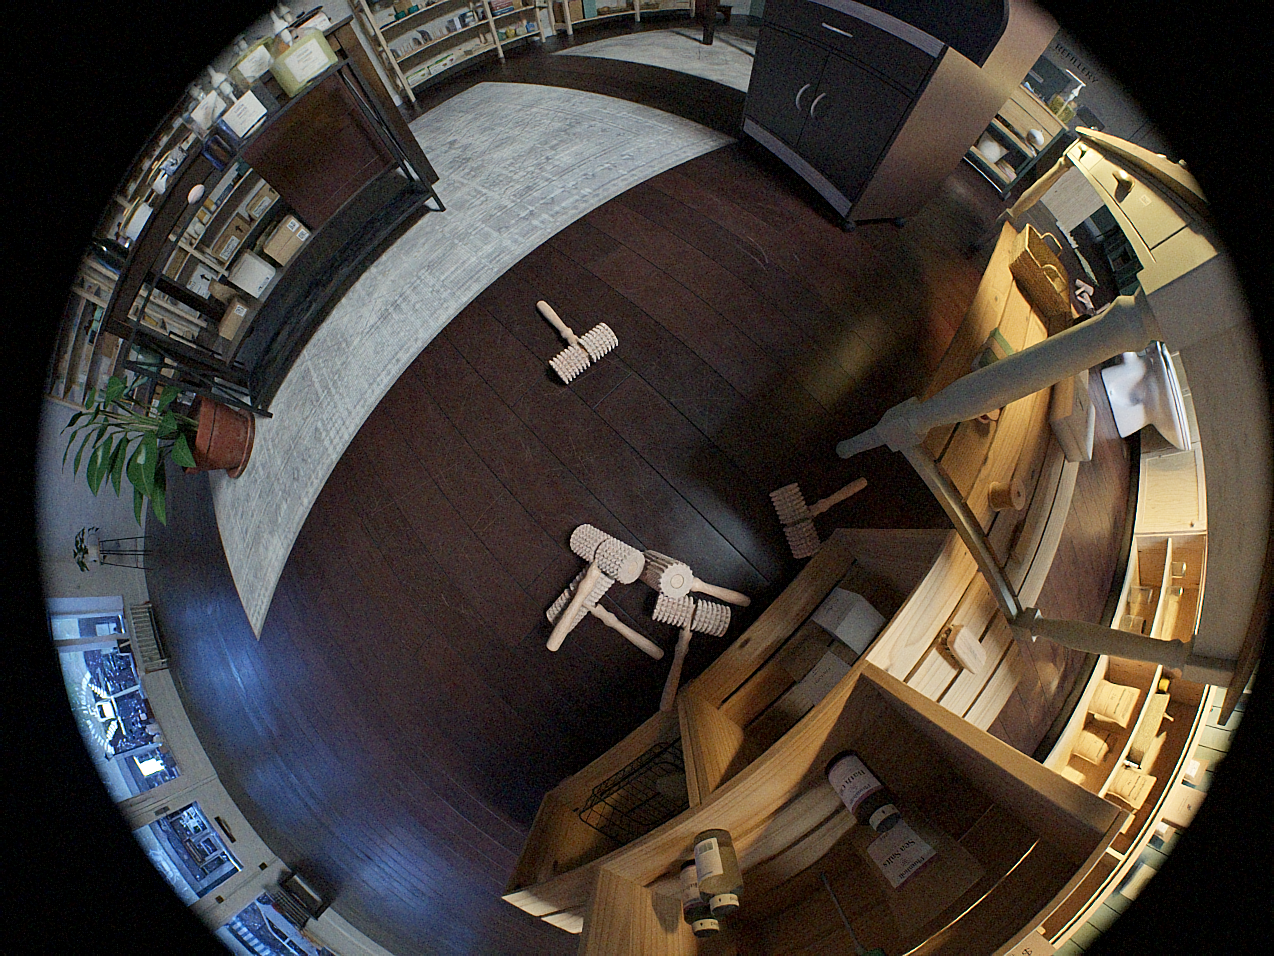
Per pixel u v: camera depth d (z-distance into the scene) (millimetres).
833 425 708
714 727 507
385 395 713
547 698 657
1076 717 503
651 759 646
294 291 756
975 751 124
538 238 745
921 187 561
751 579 681
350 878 515
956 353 489
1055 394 479
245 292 548
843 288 741
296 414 707
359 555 679
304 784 586
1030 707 633
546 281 736
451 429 705
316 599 666
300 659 646
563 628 565
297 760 600
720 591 635
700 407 709
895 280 749
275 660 641
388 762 626
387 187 796
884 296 742
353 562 677
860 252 755
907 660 309
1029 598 448
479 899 568
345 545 680
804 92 444
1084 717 497
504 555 683
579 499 693
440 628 668
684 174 775
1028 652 654
